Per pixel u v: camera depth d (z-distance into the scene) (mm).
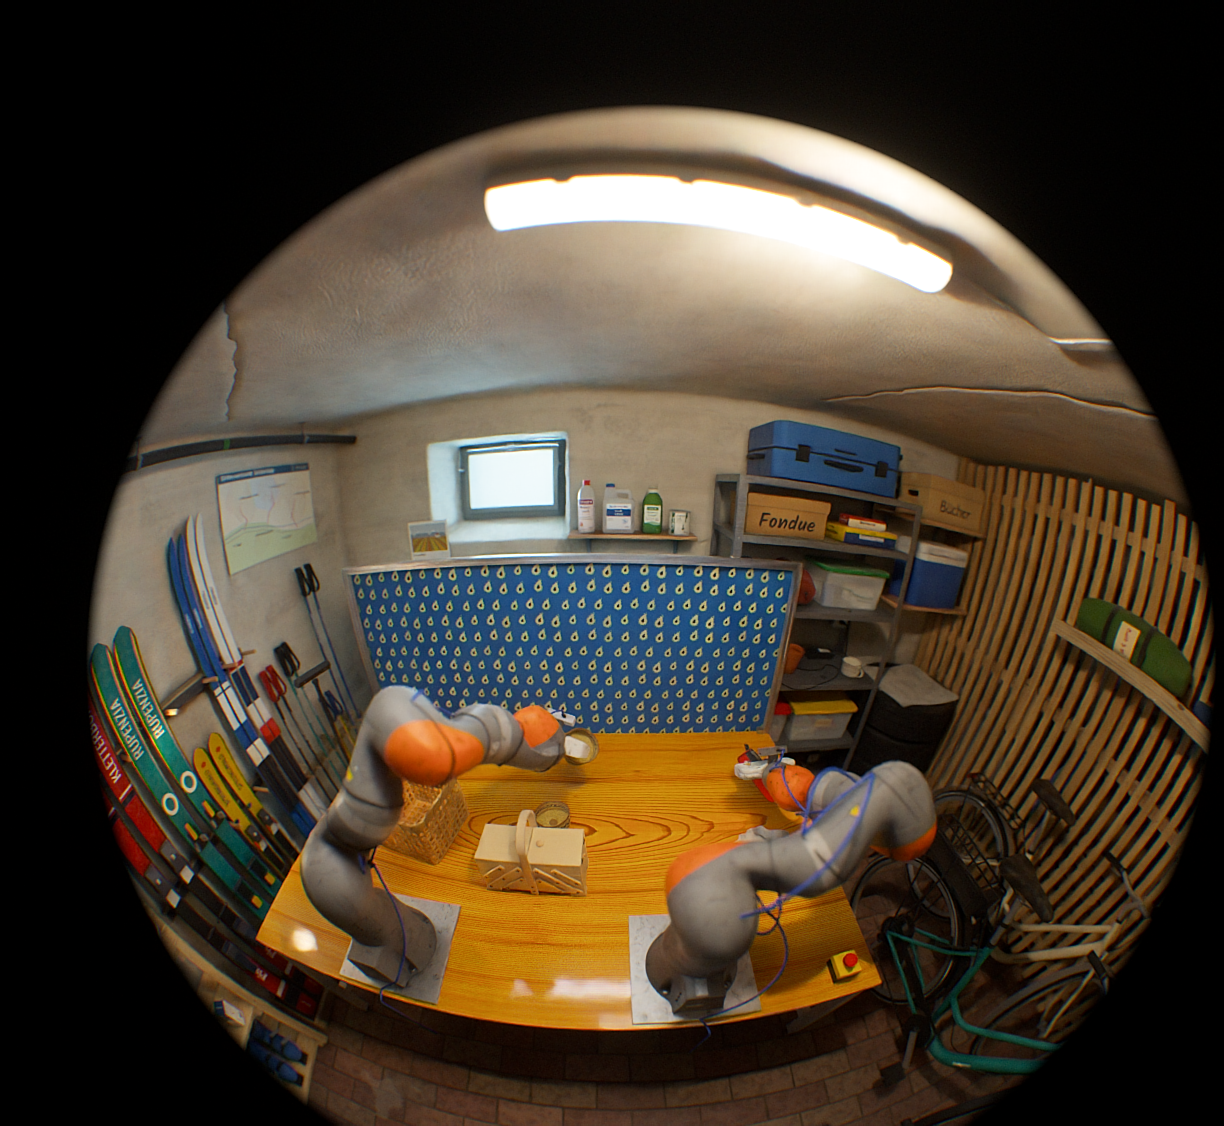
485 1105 701
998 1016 627
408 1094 636
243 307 187
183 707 727
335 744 1603
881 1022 1002
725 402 1580
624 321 741
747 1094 818
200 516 709
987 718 1631
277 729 1145
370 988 611
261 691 1183
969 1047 721
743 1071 916
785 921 928
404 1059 780
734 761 1583
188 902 513
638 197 221
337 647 1776
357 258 251
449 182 159
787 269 421
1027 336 307
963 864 910
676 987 696
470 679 1561
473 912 906
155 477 436
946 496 1490
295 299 269
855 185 157
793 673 1910
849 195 182
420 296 458
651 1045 1036
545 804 1274
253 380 479
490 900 952
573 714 1672
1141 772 1481
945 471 1720
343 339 521
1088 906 709
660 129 118
